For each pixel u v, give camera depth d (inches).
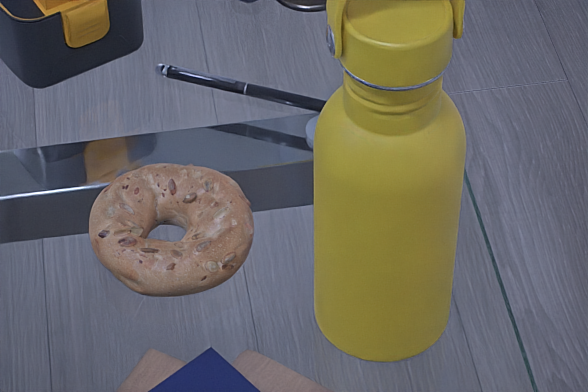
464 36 80.33
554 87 77.54
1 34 34.74
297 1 37.16
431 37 24.31
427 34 24.46
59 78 35.16
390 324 28.81
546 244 70.26
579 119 75.91
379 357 29.59
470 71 78.44
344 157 26.11
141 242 30.75
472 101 76.90
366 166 25.93
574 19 81.17
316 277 29.39
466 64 78.82
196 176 31.80
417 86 24.86
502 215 71.54
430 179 26.12
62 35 34.27
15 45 34.34
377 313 28.58
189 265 30.38
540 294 68.23
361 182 26.11
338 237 27.50
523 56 79.19
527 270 69.21
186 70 35.21
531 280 68.80
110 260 30.67
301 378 29.37
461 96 77.16
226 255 30.62
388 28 24.58
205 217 31.17
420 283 28.12
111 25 34.92
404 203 26.30
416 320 28.93
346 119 26.13
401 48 24.20
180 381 29.22
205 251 30.48
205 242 30.57
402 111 25.36
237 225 30.92
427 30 24.53
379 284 27.93
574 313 67.46
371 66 24.58
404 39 24.39
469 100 76.95
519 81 77.88
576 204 71.96
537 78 78.02
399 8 24.92
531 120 75.90
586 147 74.55
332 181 26.57
